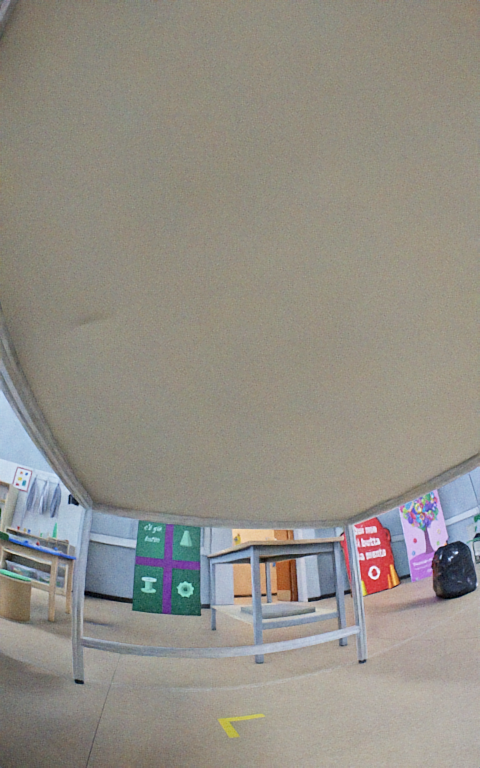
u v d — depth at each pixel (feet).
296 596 13.364
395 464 2.369
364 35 0.282
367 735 0.914
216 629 6.434
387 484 2.879
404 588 10.423
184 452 1.929
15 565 8.094
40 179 0.539
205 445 1.846
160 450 1.902
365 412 1.599
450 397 1.528
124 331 1.053
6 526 8.212
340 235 0.781
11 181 0.509
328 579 13.919
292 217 0.739
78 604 2.343
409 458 2.286
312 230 0.771
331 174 0.630
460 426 1.874
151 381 1.305
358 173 0.620
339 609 4.439
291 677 2.671
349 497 3.155
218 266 0.864
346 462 2.208
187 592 9.413
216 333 1.091
